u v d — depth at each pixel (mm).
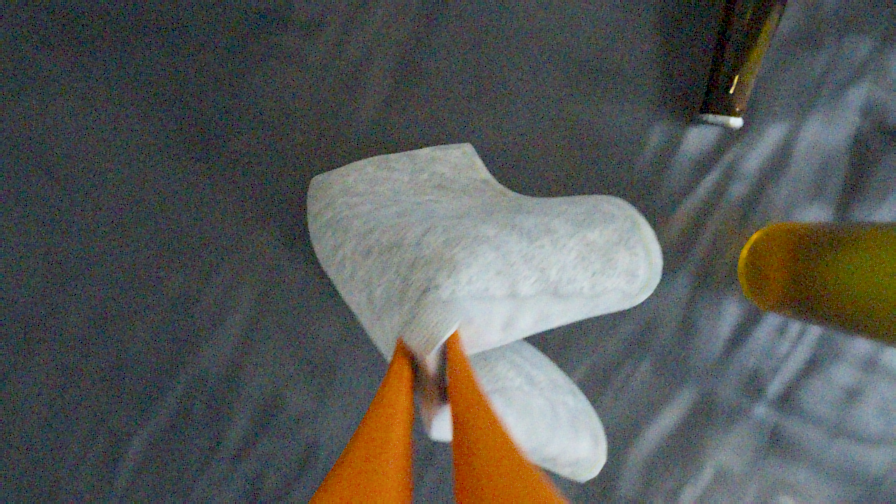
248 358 341
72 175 332
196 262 335
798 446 341
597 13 319
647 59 321
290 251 334
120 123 328
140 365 342
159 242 335
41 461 348
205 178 331
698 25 319
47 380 343
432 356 105
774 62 320
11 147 331
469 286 121
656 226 330
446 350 114
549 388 171
